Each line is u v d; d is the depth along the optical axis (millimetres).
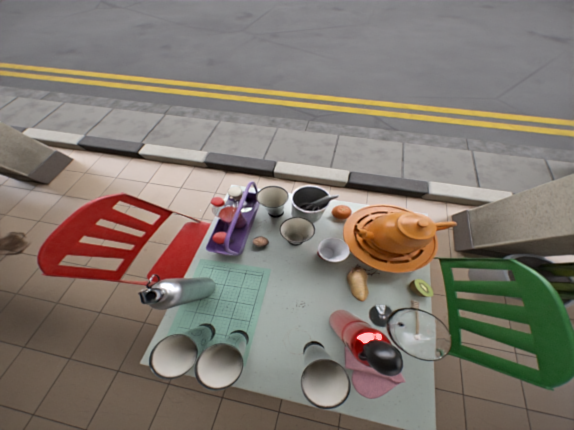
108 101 2111
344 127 1887
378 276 558
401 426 417
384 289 542
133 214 1475
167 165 1692
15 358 1074
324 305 525
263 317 513
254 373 460
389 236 437
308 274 562
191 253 904
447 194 1413
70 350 1087
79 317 1161
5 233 1414
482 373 1023
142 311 1172
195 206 1501
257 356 475
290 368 464
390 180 1476
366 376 454
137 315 1163
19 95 2177
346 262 577
